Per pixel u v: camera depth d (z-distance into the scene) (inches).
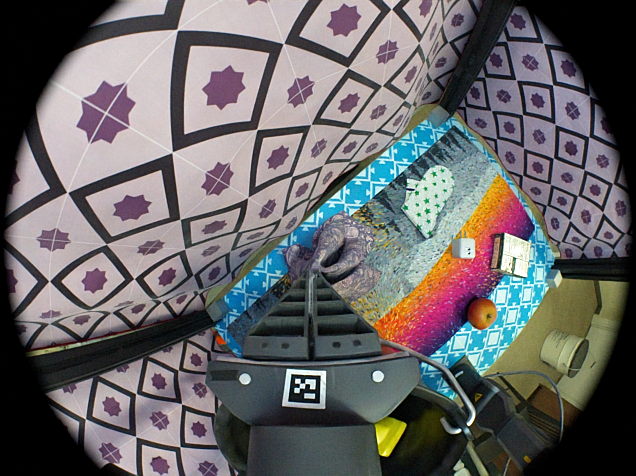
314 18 3.40
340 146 11.92
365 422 2.38
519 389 31.49
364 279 11.37
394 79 7.73
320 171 13.19
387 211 15.62
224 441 5.87
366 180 16.13
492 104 10.27
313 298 5.12
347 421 2.40
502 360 35.09
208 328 16.10
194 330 13.30
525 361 32.78
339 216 16.04
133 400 6.24
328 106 7.84
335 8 3.17
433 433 6.21
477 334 13.33
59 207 2.03
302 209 15.45
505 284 13.19
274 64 4.42
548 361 26.62
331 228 12.62
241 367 3.23
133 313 9.28
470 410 4.19
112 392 5.22
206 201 6.63
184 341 13.58
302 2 2.74
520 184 12.98
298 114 7.18
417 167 15.44
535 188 11.50
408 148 15.71
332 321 4.54
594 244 6.08
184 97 3.39
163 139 3.65
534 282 12.38
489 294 13.44
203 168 5.46
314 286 5.56
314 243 16.34
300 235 16.67
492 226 13.85
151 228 5.78
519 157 11.25
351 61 5.65
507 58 5.67
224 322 17.28
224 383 2.90
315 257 7.38
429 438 6.28
